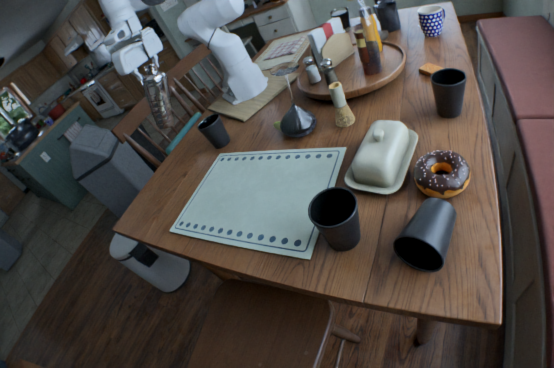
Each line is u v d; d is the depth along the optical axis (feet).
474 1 6.997
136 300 5.275
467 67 2.157
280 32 9.080
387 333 3.146
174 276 4.893
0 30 9.204
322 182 1.936
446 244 1.122
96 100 16.289
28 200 14.930
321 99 2.567
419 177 1.496
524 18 3.997
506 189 3.362
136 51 2.581
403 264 1.320
